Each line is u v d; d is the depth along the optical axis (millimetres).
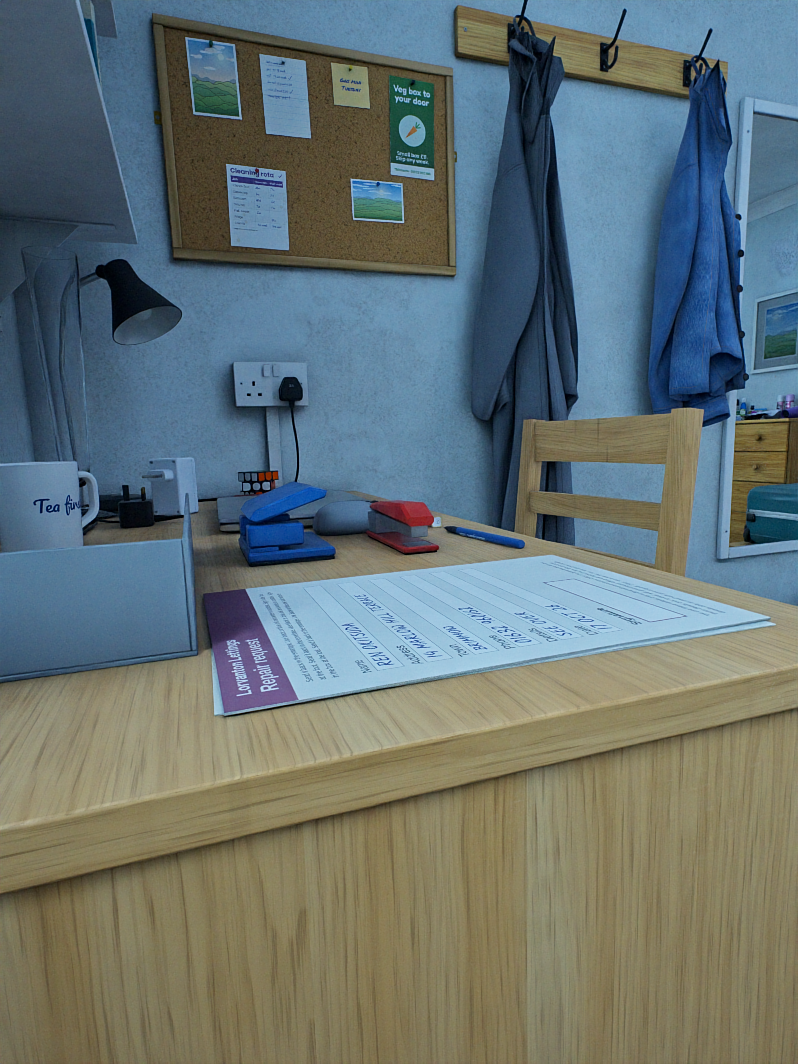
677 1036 289
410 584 441
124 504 816
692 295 1414
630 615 349
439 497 1425
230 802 197
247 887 208
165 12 1118
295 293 1258
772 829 291
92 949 193
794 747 289
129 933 197
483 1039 250
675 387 1450
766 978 304
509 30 1311
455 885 236
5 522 609
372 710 242
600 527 1586
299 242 1236
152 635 304
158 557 300
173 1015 205
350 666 284
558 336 1354
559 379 1304
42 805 185
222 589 455
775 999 309
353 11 1223
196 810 193
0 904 183
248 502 606
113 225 1013
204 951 206
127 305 974
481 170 1353
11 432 1009
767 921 299
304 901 216
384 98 1254
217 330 1218
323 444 1319
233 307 1222
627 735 248
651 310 1548
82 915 191
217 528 792
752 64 1548
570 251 1451
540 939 253
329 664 287
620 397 1553
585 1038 269
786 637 311
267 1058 219
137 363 1179
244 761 207
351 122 1239
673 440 931
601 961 266
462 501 1446
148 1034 203
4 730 236
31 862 179
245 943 210
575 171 1428
